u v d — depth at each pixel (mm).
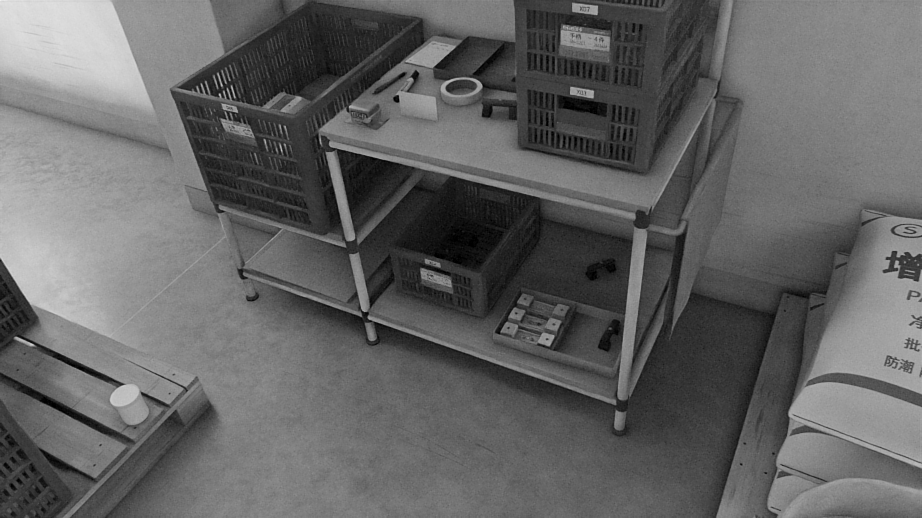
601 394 1884
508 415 2022
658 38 1340
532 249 2312
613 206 1495
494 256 2031
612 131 1650
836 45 1679
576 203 1537
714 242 2169
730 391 2026
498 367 2154
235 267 2592
